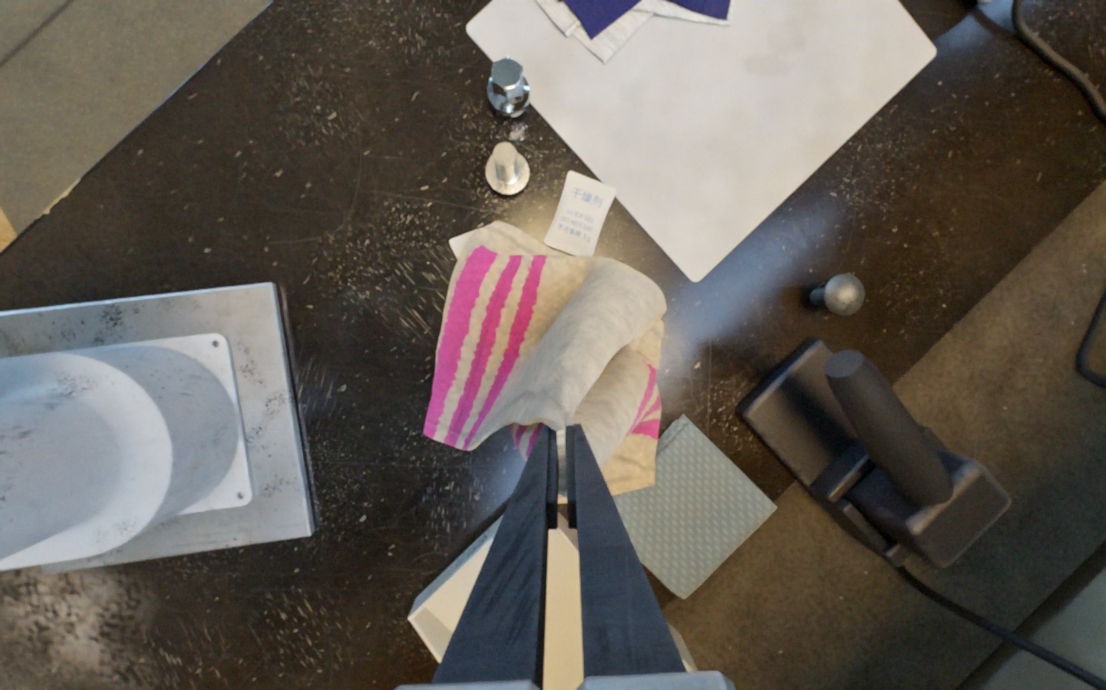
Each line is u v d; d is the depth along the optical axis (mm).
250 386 371
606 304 234
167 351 351
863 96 403
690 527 406
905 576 392
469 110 381
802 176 402
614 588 76
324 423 386
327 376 384
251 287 367
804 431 395
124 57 1091
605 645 67
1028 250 423
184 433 309
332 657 396
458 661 66
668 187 395
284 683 395
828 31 397
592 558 83
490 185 385
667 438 402
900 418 291
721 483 405
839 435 398
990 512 318
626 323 232
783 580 422
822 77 399
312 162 374
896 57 403
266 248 375
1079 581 454
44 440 248
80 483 261
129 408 294
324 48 371
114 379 292
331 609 394
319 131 374
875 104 404
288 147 373
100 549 297
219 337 362
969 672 440
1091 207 425
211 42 1103
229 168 370
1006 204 419
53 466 247
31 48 1076
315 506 389
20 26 1072
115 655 383
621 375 295
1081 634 425
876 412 287
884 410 286
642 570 80
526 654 66
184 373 336
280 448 375
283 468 376
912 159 410
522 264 368
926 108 409
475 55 379
